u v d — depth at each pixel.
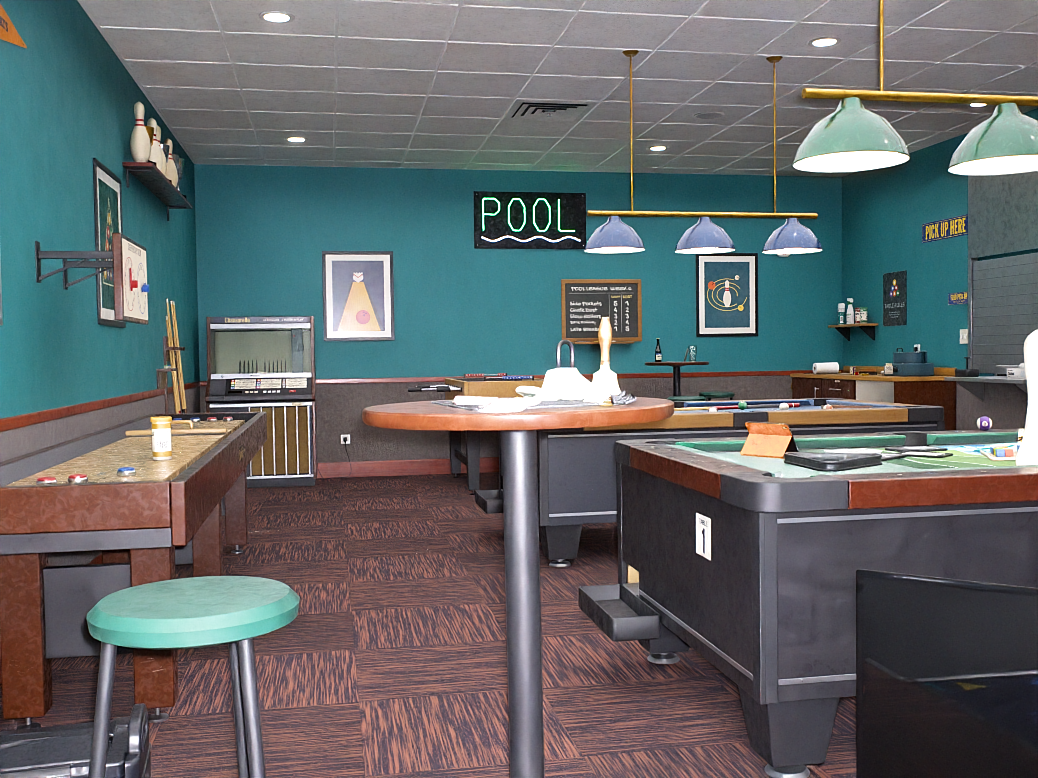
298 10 5.230
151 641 1.574
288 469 8.979
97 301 5.312
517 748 1.995
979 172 3.587
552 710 3.279
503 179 9.848
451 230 9.772
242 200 9.408
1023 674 2.277
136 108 6.123
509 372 9.925
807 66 6.397
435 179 9.727
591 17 5.405
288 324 9.116
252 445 5.250
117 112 5.943
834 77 6.665
